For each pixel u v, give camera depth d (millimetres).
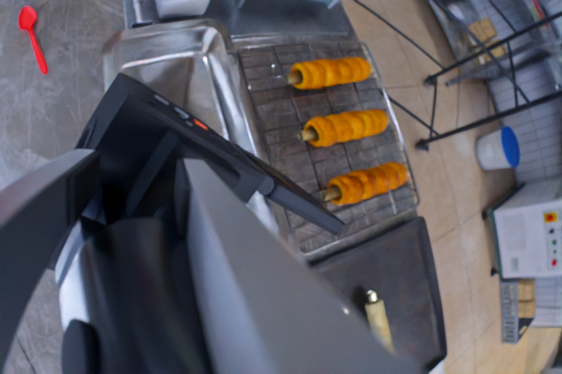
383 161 574
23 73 357
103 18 419
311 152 518
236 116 431
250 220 50
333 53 572
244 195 138
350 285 504
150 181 102
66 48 390
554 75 1280
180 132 112
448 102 2017
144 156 109
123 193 110
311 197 199
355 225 529
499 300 1994
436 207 1793
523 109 1107
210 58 461
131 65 424
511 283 1900
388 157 580
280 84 517
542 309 2082
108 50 356
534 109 1969
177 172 91
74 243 68
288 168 499
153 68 438
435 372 560
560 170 1848
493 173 2135
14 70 351
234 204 58
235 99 423
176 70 451
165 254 61
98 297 51
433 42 2094
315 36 564
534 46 1318
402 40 1938
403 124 1786
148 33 380
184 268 59
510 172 2270
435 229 1765
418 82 1916
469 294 1835
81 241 68
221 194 63
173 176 105
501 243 1849
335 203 473
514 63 2014
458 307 1775
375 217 547
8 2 344
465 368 1760
